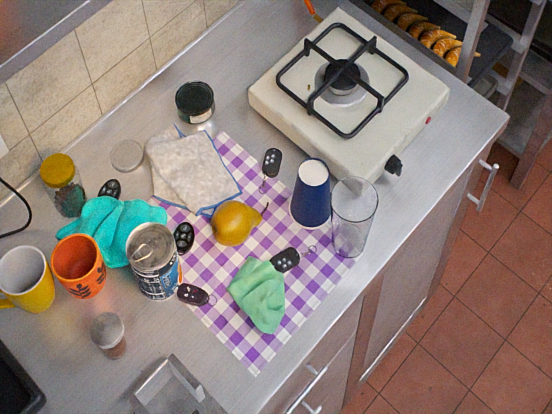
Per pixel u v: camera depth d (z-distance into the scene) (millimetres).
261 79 1470
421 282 1887
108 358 1242
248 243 1351
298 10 1652
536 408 2100
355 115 1423
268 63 1573
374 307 1558
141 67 1439
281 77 1472
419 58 1578
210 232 1363
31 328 1270
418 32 1909
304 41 1471
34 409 1167
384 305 1654
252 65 1571
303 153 1454
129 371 1231
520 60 1957
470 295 2279
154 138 1445
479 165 1609
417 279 1824
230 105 1516
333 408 1870
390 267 1490
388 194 1405
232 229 1291
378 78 1469
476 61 1889
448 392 2125
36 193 1386
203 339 1259
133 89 1458
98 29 1285
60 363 1238
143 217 1340
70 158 1306
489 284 2297
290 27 1626
